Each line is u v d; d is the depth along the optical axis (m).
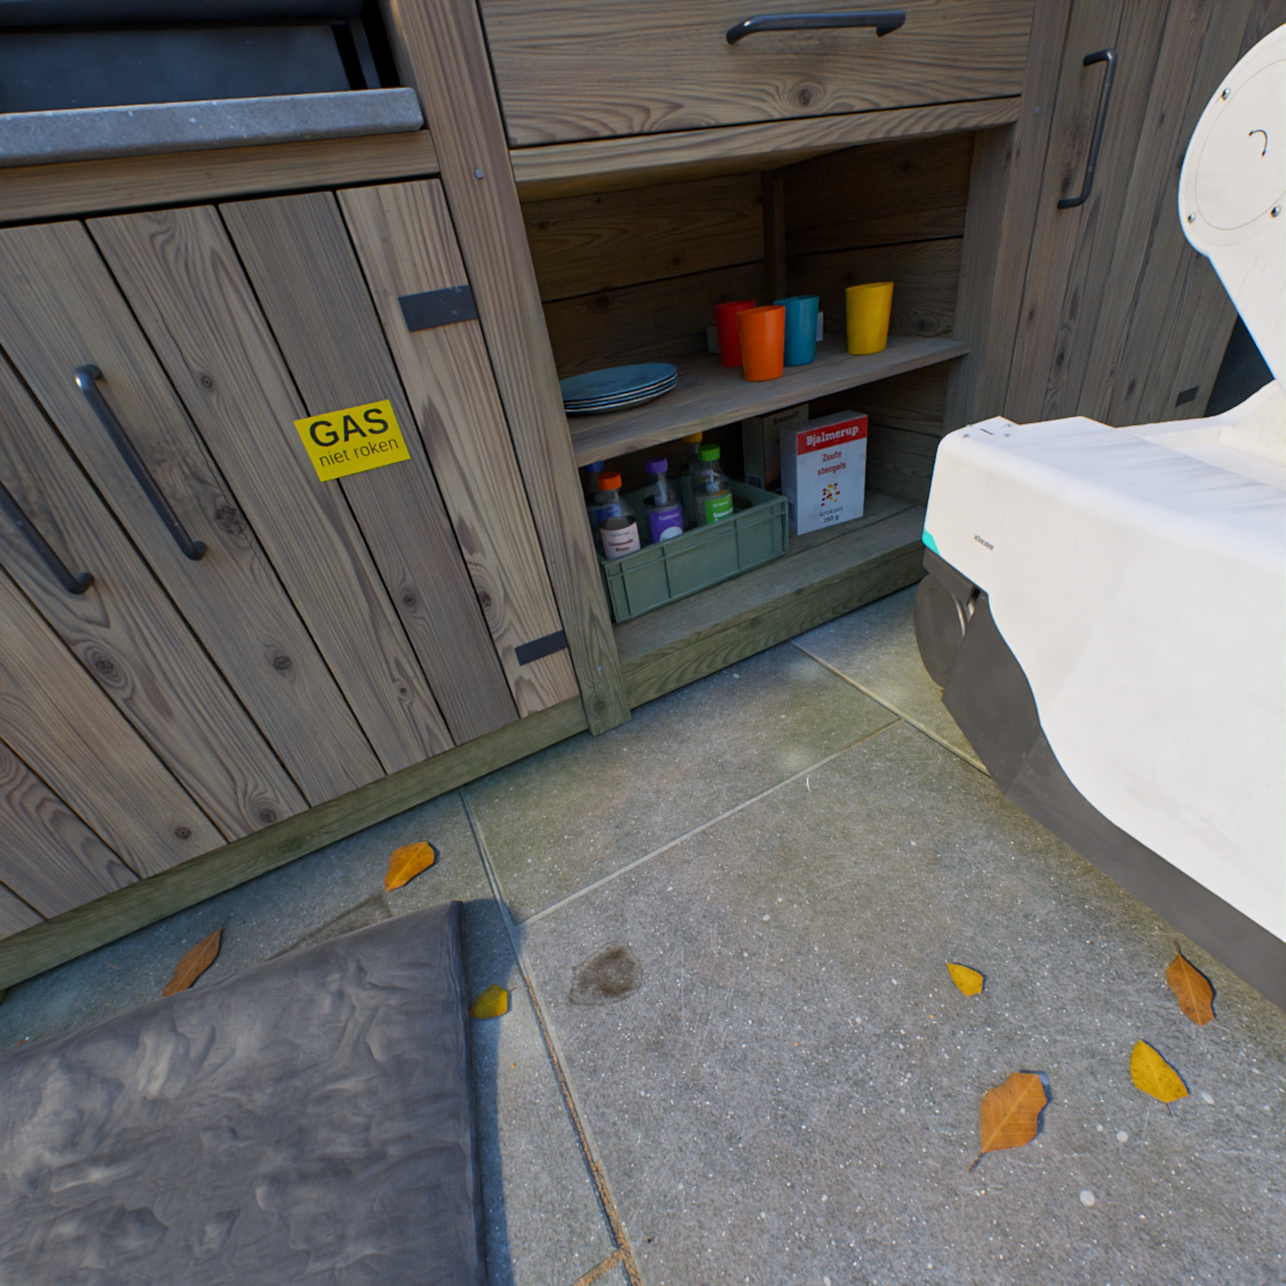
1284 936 0.449
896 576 1.121
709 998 0.588
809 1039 0.545
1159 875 0.527
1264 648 0.437
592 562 0.797
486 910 0.705
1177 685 0.490
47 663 0.570
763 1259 0.433
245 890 0.782
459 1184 0.483
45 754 0.602
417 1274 0.439
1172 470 0.553
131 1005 0.670
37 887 0.652
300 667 0.680
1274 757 0.440
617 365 1.268
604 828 0.781
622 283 1.203
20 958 0.689
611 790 0.835
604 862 0.737
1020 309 0.959
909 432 1.180
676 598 1.024
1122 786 0.540
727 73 0.621
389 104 0.499
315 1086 0.555
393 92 0.497
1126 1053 0.502
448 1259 0.445
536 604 0.784
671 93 0.605
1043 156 0.850
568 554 0.776
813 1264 0.427
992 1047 0.520
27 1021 0.672
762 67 0.633
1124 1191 0.435
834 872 0.681
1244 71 0.489
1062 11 0.767
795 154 1.008
